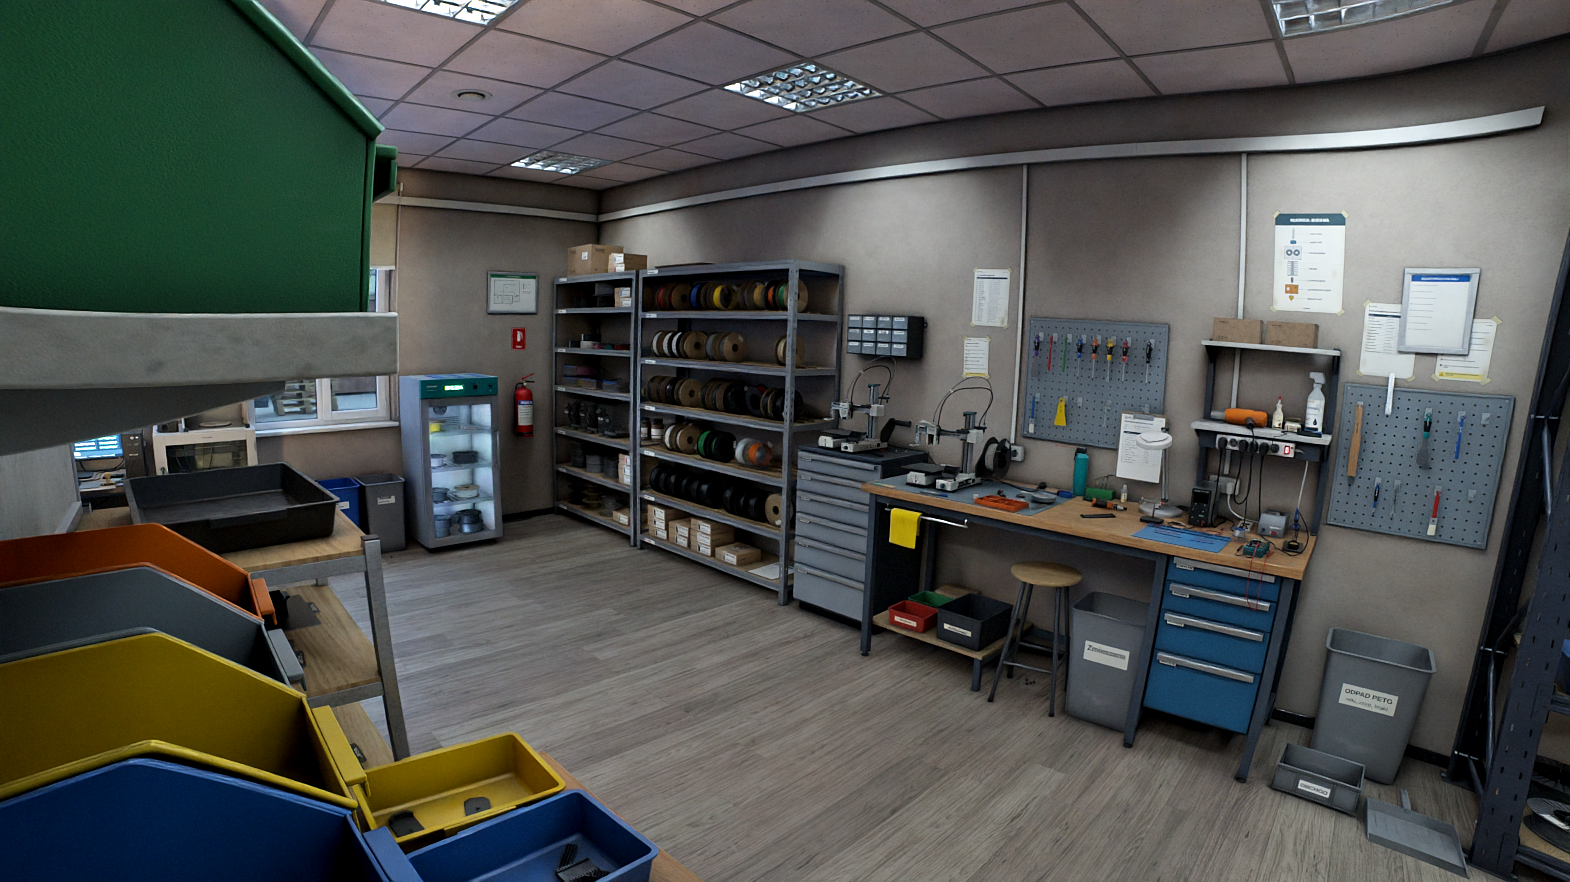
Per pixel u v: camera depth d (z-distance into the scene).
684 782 2.494
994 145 3.612
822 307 4.513
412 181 4.889
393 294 4.930
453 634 3.585
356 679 0.980
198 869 0.273
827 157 4.379
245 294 0.169
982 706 3.130
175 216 0.153
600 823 0.908
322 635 1.111
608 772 2.515
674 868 0.893
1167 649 2.610
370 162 0.190
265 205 0.169
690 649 3.661
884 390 3.951
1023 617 3.307
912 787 2.509
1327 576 2.678
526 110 3.661
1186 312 3.042
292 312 0.180
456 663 3.261
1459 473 2.302
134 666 0.358
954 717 3.034
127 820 0.254
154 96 0.147
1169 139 2.990
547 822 0.904
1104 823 2.231
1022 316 3.606
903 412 4.170
